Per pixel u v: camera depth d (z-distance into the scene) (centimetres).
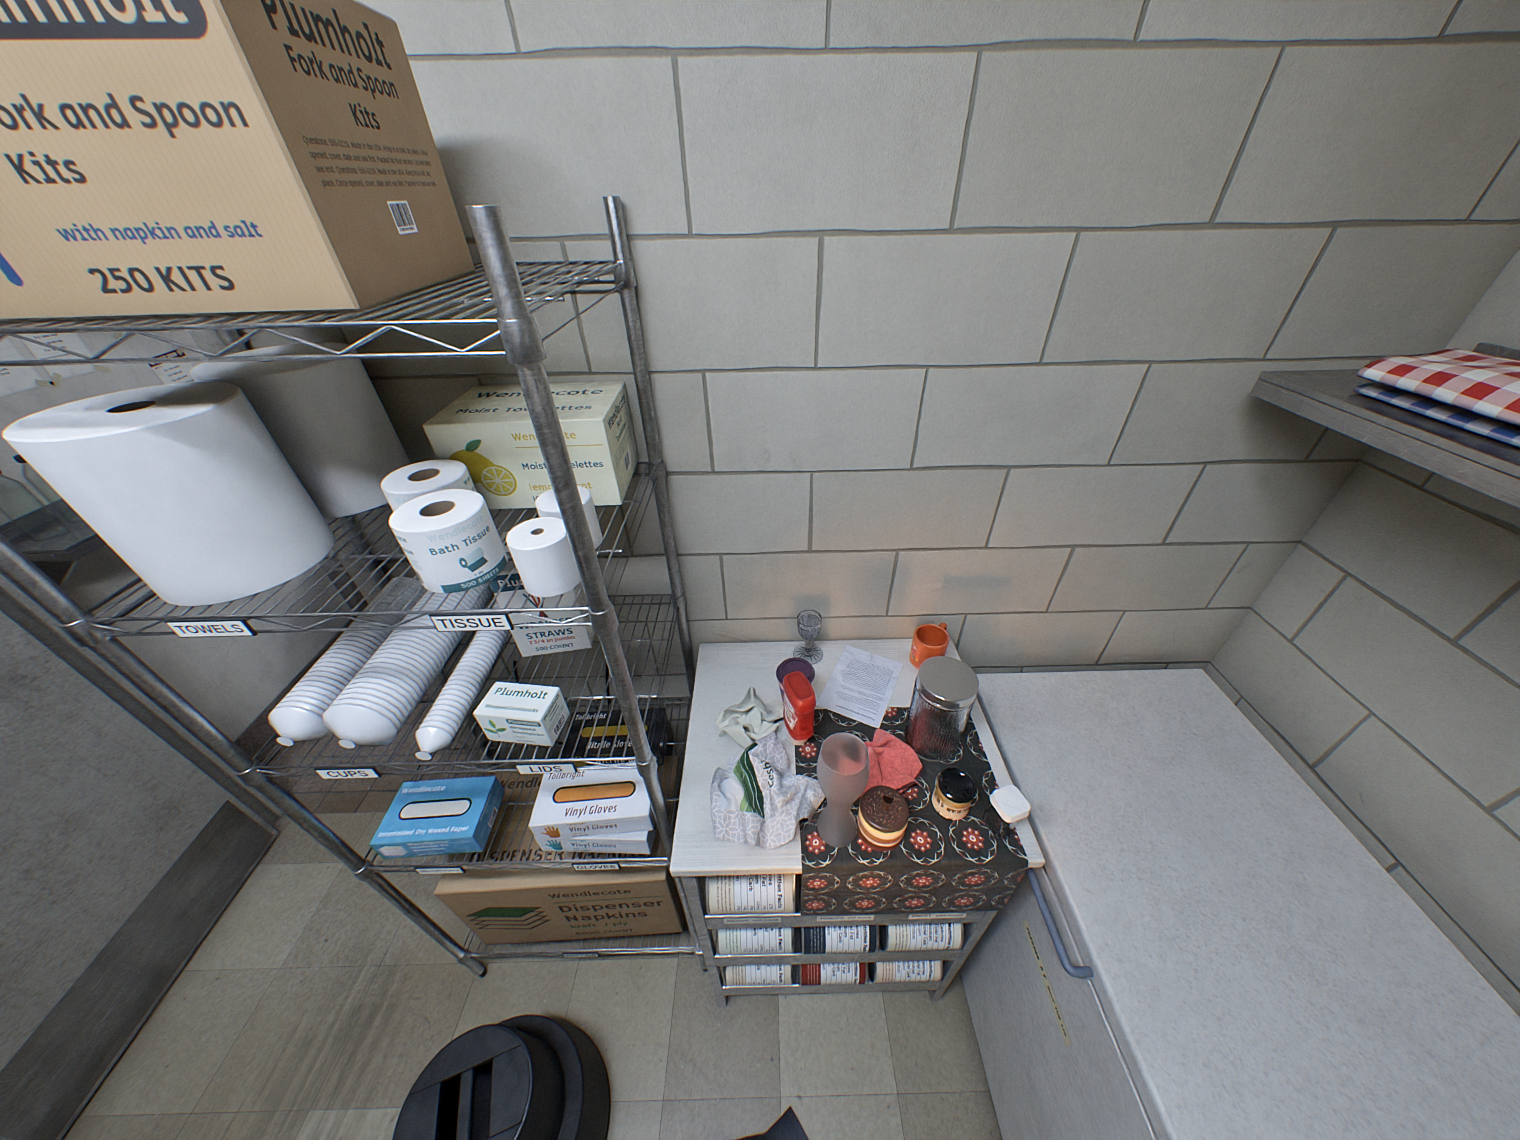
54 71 37.0
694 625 129.1
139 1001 143.3
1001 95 69.7
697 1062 137.0
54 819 127.9
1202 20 65.7
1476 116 71.9
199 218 42.6
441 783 116.0
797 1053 138.2
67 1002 128.7
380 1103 131.7
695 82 68.4
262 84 38.7
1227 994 80.8
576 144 72.0
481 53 66.3
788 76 68.2
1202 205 77.6
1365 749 104.5
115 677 144.4
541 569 63.9
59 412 59.1
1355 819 106.6
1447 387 67.2
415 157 57.3
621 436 87.8
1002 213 77.8
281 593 223.4
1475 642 87.8
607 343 88.1
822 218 77.8
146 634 66.5
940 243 80.0
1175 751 115.1
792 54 66.9
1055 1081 98.2
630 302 81.6
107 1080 135.9
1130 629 132.8
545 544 62.5
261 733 212.4
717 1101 131.1
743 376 91.9
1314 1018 78.3
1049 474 105.0
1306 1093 71.9
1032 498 108.3
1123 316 86.9
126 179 40.8
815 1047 139.1
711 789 95.7
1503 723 84.7
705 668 125.1
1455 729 90.7
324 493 81.2
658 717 129.3
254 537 65.9
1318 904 90.5
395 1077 135.6
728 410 95.6
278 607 221.9
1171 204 77.5
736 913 103.1
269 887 173.2
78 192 41.1
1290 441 101.4
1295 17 65.6
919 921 108.7
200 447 59.4
